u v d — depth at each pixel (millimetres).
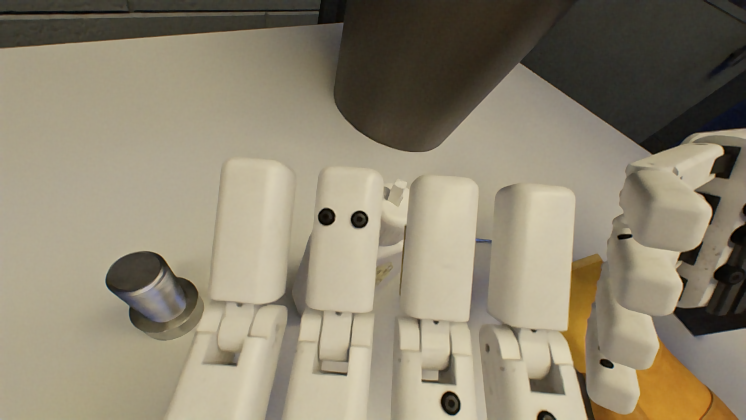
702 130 2805
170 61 277
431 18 203
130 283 105
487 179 352
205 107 257
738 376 298
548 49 1091
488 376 56
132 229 176
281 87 315
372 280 53
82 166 188
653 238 65
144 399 134
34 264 149
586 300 238
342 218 52
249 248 52
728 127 2689
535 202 52
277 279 54
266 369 51
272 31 381
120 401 131
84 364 134
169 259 173
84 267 156
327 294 51
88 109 214
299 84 330
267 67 328
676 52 915
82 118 208
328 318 54
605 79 1048
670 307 68
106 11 360
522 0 183
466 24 199
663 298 68
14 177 170
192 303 147
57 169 181
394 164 305
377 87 265
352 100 297
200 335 50
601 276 104
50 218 164
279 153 256
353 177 52
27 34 324
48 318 139
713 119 2437
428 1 197
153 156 210
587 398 218
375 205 53
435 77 237
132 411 130
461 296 52
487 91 267
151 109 235
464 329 55
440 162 337
